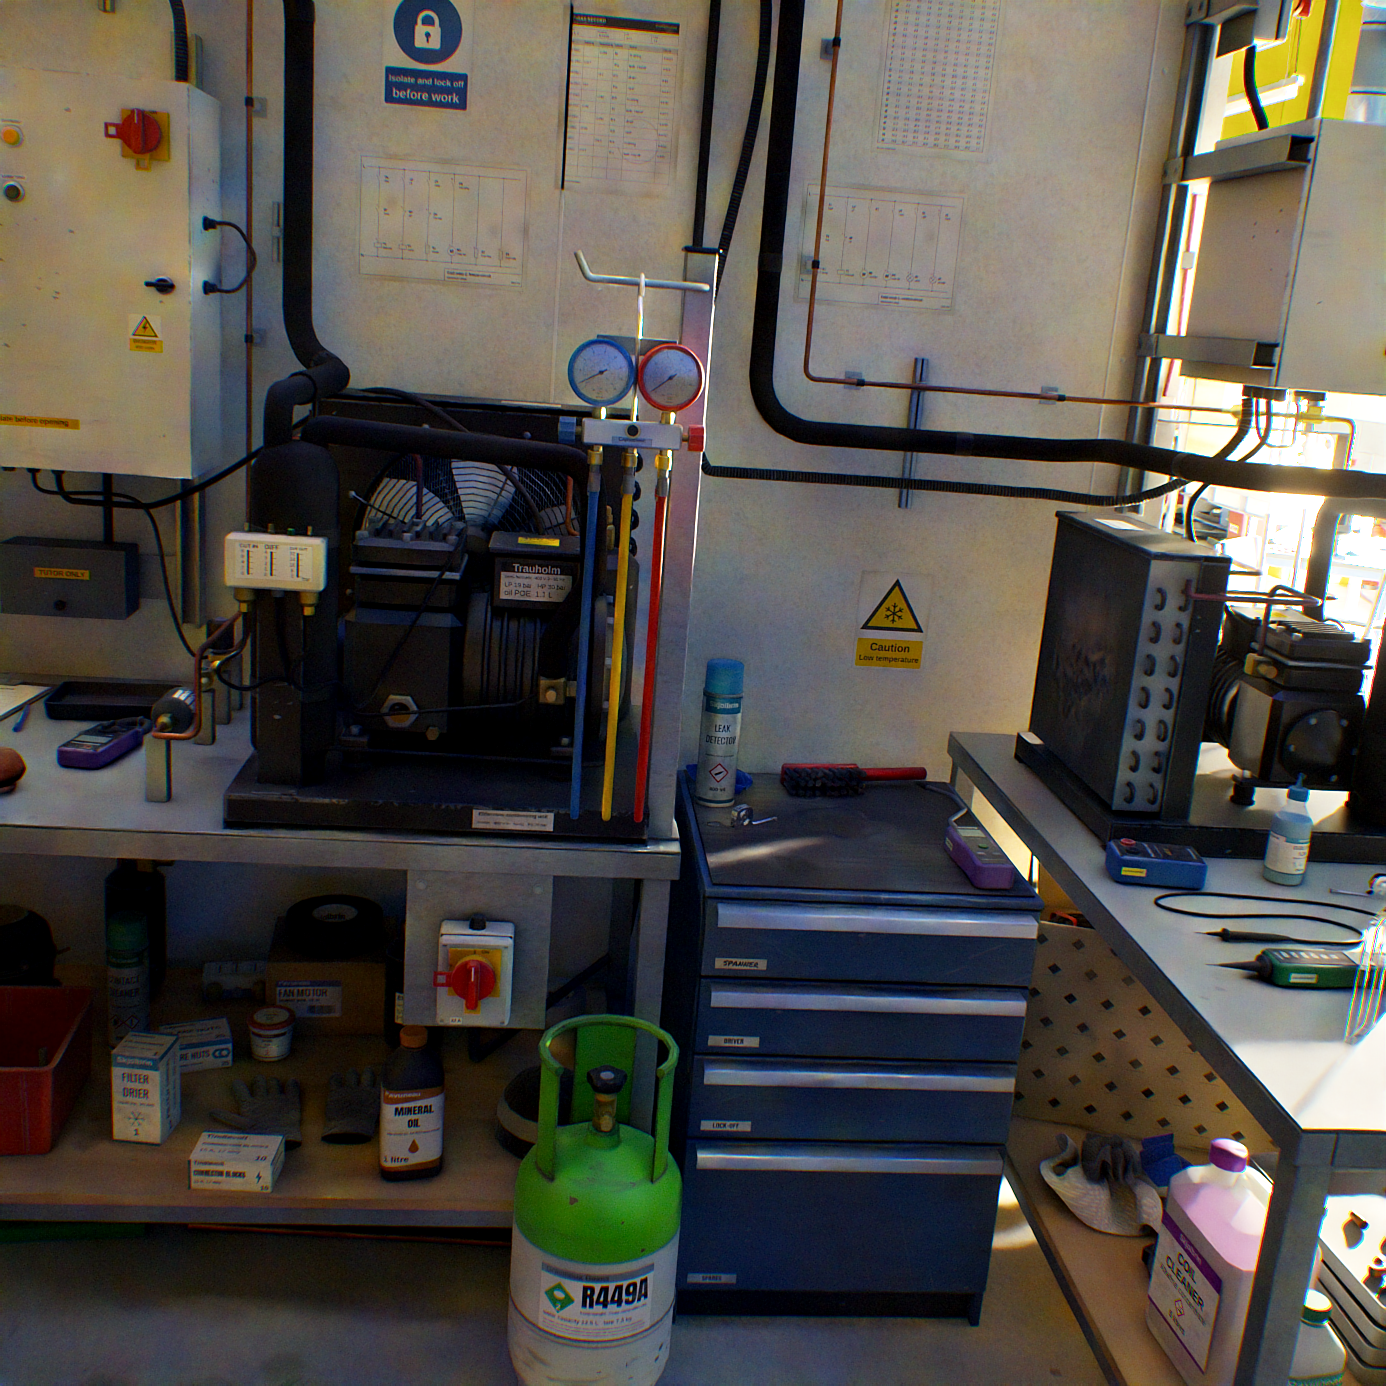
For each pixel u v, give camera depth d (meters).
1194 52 2.550
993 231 2.640
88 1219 2.118
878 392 2.695
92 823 1.966
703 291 1.800
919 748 2.881
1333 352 2.294
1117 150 2.622
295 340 2.482
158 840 1.967
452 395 2.629
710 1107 2.172
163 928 2.653
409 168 2.525
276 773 2.013
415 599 2.103
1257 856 2.251
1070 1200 2.229
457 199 2.544
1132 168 2.633
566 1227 1.901
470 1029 2.107
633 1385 1.979
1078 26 2.563
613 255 2.592
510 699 2.133
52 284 2.277
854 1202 2.235
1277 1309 1.544
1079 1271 2.111
